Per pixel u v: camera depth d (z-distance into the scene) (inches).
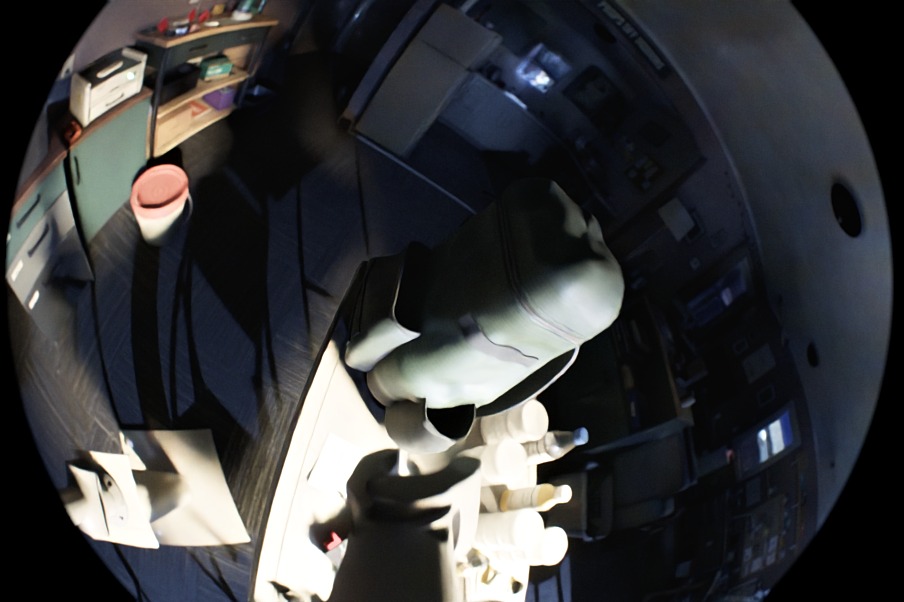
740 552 41.79
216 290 42.76
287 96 86.01
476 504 7.70
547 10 111.09
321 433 17.84
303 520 13.30
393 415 19.51
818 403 42.98
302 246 59.75
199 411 31.06
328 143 84.53
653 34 52.81
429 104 87.60
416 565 3.75
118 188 27.73
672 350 62.93
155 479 12.80
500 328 14.74
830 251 24.72
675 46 48.30
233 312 43.21
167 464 22.24
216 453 29.12
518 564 18.36
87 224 21.06
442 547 4.76
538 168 163.33
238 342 41.32
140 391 24.89
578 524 47.23
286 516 12.85
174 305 35.79
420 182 102.58
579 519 47.88
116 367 22.88
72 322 17.11
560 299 12.42
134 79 17.30
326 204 70.44
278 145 70.70
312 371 20.29
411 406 17.77
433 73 79.86
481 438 25.26
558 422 76.15
